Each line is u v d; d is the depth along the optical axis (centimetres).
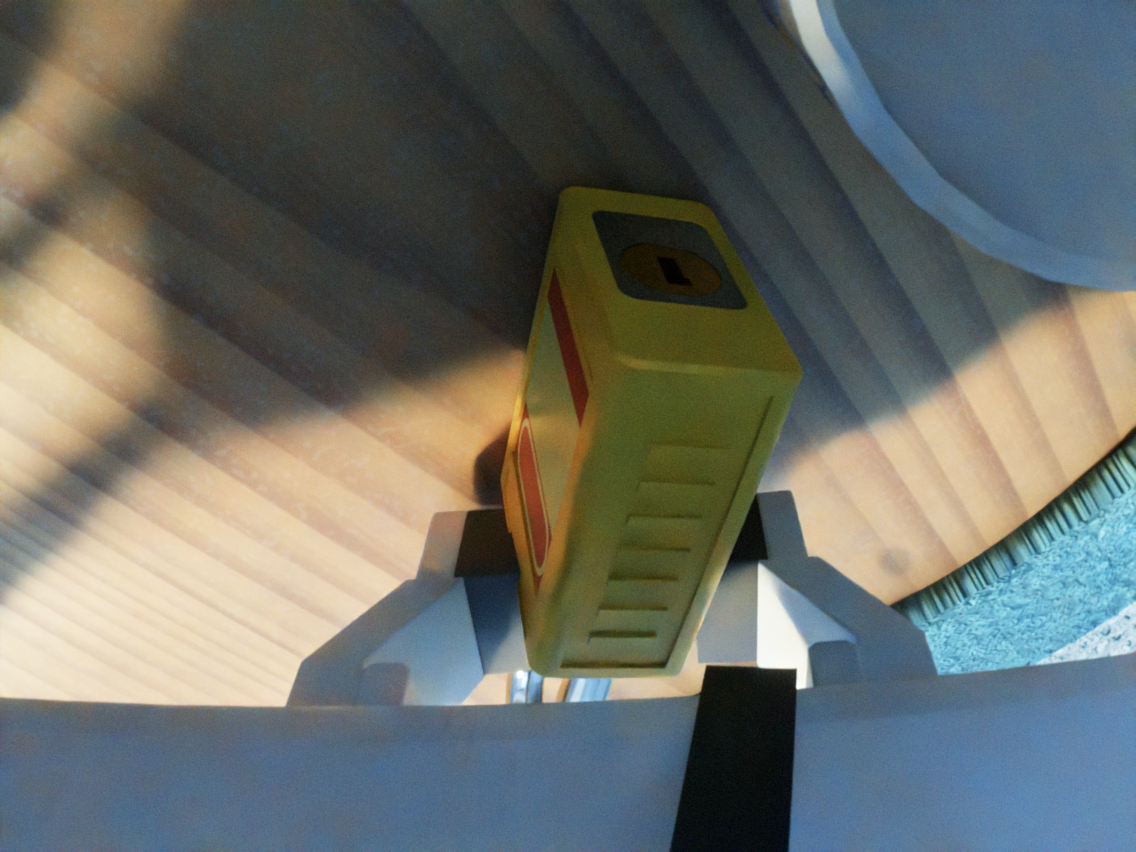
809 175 12.5
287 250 12.1
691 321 10.0
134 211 11.4
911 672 10.4
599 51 11.1
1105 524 16.7
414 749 9.2
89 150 10.8
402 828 8.4
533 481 12.5
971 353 14.8
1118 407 16.0
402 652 12.1
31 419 13.0
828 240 13.2
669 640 11.8
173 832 8.5
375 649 11.7
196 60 10.4
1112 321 14.8
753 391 9.6
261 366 13.1
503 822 8.4
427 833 8.4
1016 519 17.4
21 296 11.8
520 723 9.5
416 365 13.4
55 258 11.6
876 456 15.8
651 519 10.5
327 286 12.5
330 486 14.5
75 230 11.4
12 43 9.9
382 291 12.7
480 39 10.9
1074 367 15.3
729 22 11.1
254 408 13.5
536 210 12.3
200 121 10.9
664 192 12.4
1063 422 16.0
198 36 10.3
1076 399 15.7
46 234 11.4
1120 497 16.2
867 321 14.1
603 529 10.5
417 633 12.3
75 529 14.3
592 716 9.5
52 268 11.7
